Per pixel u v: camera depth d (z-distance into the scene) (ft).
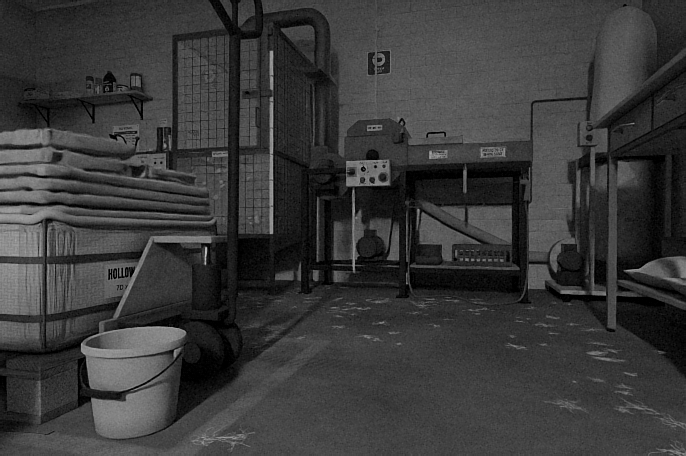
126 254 4.124
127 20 13.595
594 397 3.784
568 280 9.230
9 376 3.316
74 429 3.166
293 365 4.650
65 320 3.514
